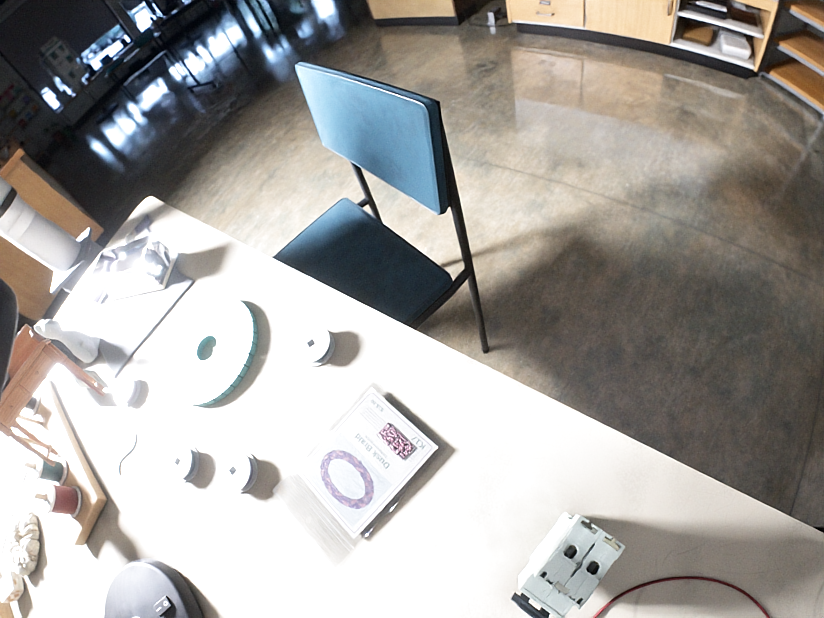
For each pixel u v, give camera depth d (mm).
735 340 921
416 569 279
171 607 284
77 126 4953
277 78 2578
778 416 790
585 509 267
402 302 728
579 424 299
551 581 189
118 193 2531
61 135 4864
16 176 1465
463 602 258
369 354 383
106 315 554
